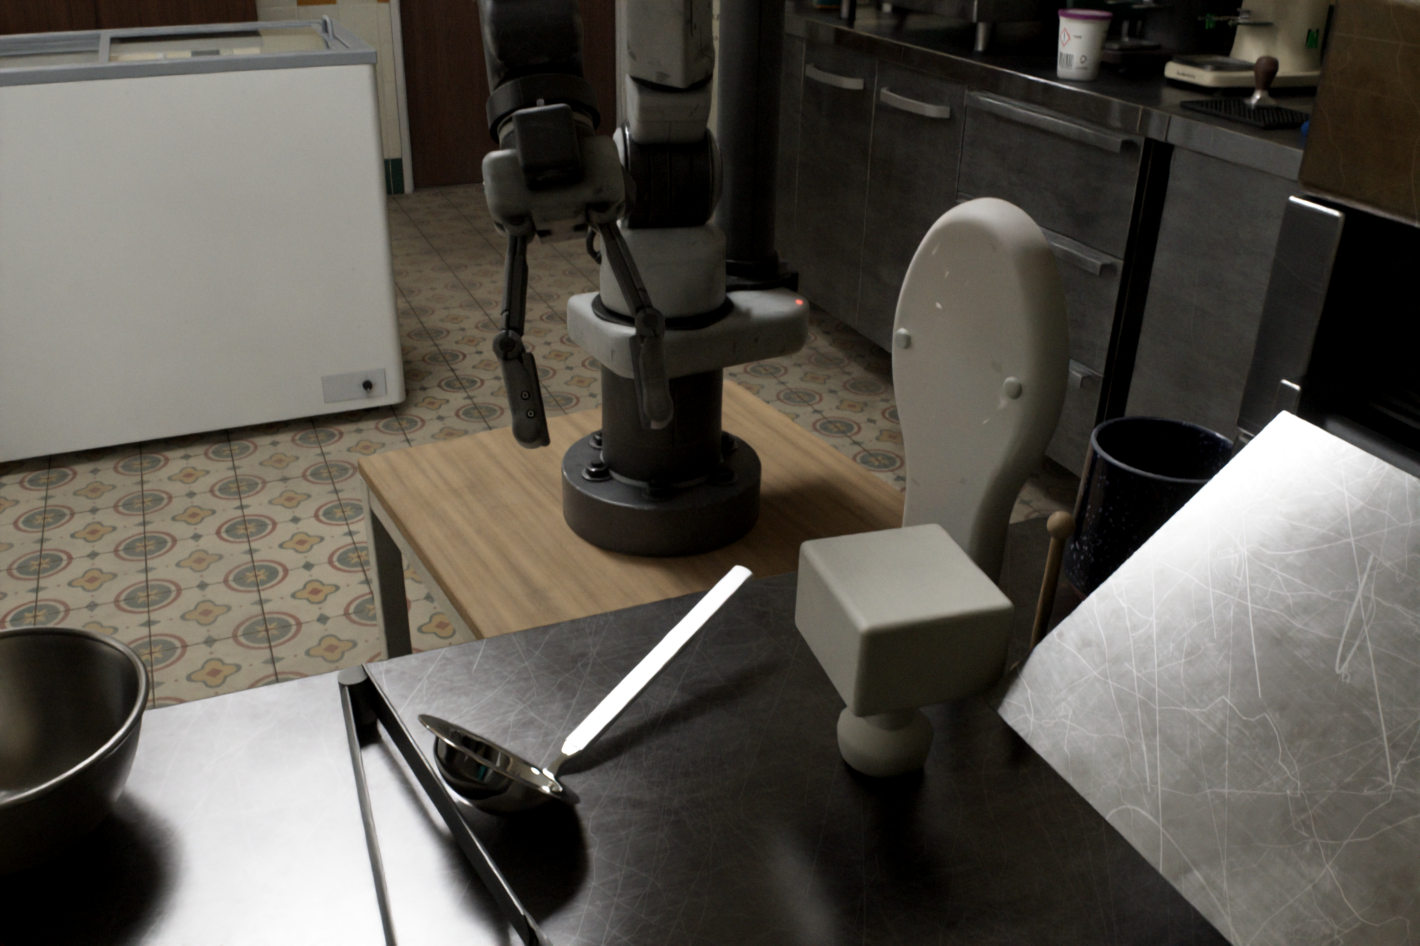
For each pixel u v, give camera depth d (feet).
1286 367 1.641
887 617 1.558
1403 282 1.621
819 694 1.947
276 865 1.586
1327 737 1.303
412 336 11.544
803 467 3.714
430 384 10.522
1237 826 1.301
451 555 3.206
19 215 8.088
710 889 1.572
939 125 8.869
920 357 1.937
